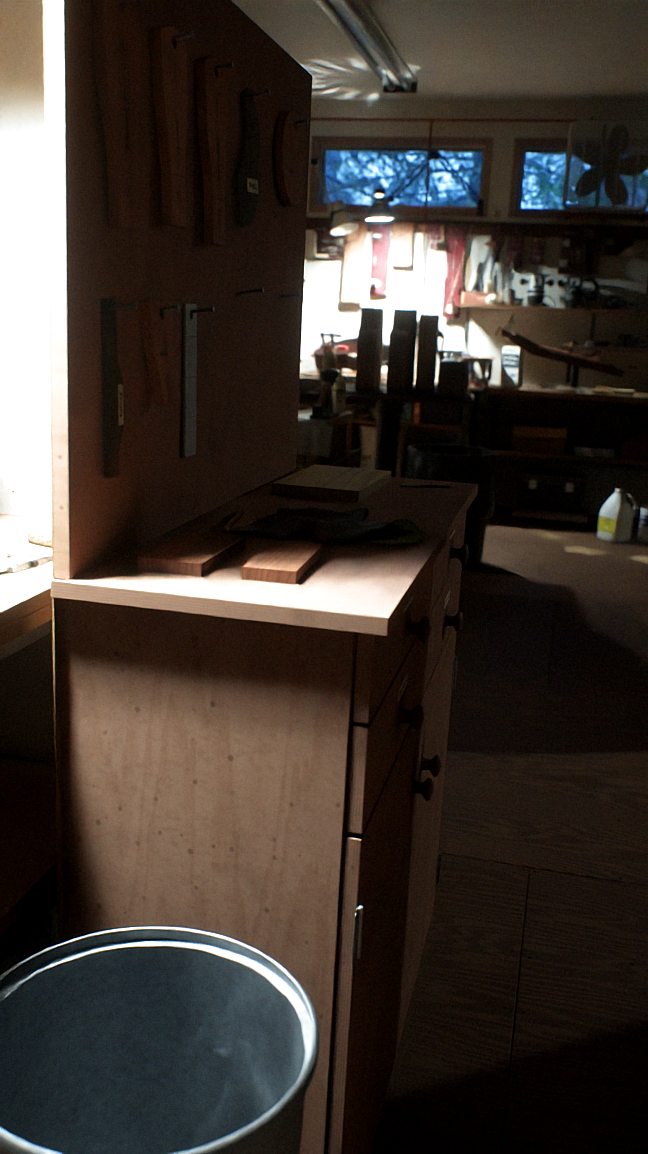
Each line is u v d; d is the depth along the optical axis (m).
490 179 6.557
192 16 1.231
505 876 2.307
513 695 3.436
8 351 1.449
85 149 1.009
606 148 6.380
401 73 5.656
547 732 3.137
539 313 6.665
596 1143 1.564
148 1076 1.119
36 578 1.152
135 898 1.152
